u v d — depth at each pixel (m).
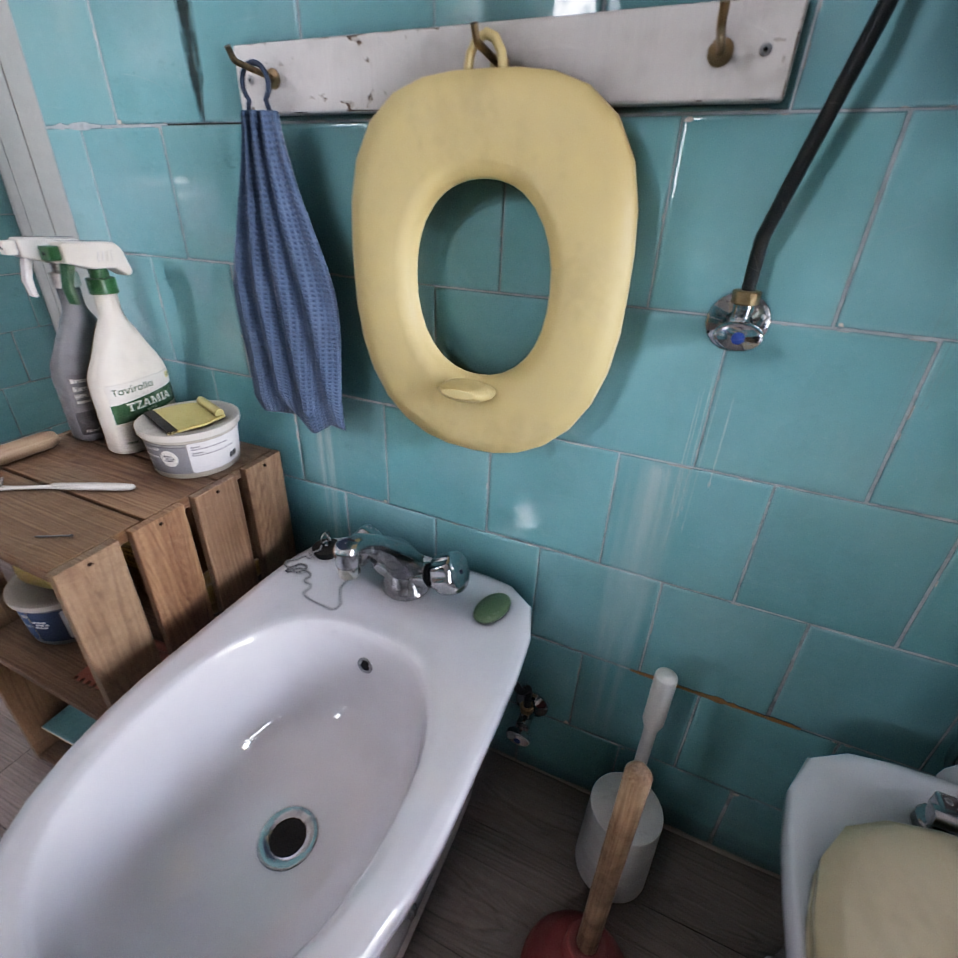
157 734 0.510
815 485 0.493
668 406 0.518
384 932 0.360
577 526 0.623
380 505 0.747
